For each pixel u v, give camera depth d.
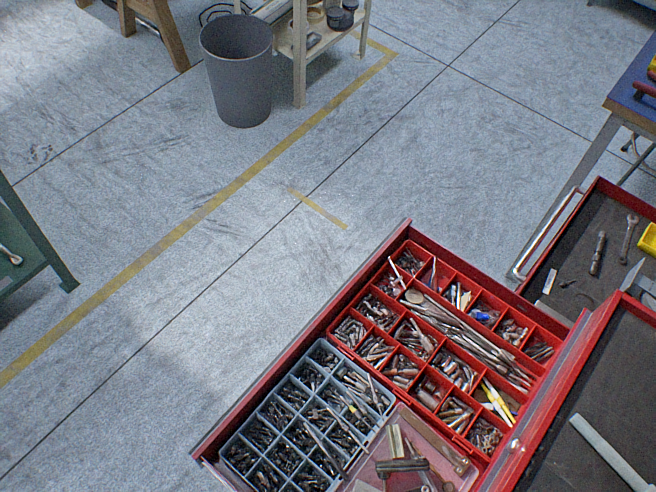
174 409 1.773
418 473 0.851
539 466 0.759
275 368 0.895
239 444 0.877
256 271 2.072
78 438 1.707
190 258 2.090
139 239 2.127
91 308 1.955
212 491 1.643
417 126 2.545
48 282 2.006
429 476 0.846
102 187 2.260
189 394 1.802
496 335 0.972
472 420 0.895
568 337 0.946
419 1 3.099
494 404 0.917
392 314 1.018
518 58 2.857
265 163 2.375
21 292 1.977
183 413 1.767
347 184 2.332
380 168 2.391
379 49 2.843
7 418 1.728
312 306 2.000
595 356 0.855
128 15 2.687
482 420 0.917
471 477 0.874
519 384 0.956
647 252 1.276
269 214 2.224
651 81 1.386
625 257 1.270
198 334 1.920
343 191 2.310
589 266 1.252
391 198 2.300
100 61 2.691
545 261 1.254
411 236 1.098
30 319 1.921
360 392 0.932
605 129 1.438
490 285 1.033
